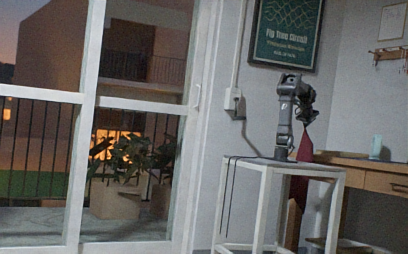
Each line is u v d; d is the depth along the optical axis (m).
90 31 2.447
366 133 2.869
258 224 2.027
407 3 2.708
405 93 2.672
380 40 2.838
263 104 2.894
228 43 2.753
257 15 2.792
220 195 2.423
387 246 2.688
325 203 3.095
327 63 3.077
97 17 2.443
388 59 2.785
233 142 2.826
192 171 2.795
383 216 2.724
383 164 2.221
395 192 2.181
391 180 2.204
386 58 2.778
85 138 2.472
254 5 2.804
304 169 2.056
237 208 2.880
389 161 2.488
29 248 2.400
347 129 2.993
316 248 3.114
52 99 2.384
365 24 2.948
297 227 2.737
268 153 2.942
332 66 3.097
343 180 2.101
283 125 2.247
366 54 2.921
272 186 2.977
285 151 2.243
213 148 2.772
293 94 2.210
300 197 2.590
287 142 2.246
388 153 2.730
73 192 2.470
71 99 2.424
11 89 2.297
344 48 3.072
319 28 2.995
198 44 2.755
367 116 2.874
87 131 2.473
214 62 2.737
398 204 2.650
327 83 3.092
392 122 2.725
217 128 2.771
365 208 2.831
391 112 2.736
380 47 2.839
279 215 2.522
